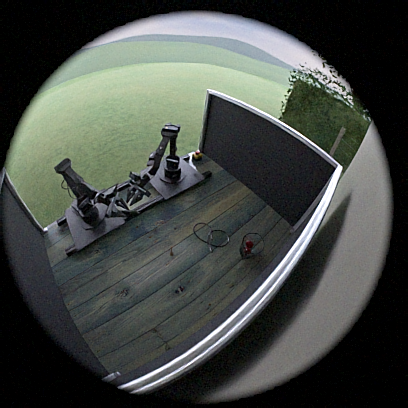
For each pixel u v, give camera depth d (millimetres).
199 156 1587
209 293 920
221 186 1449
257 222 1263
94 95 5429
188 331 769
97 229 1027
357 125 2558
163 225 1165
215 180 1486
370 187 395
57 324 476
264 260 1077
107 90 5826
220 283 963
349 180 937
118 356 605
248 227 1227
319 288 334
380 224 212
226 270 1017
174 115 3991
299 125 4189
